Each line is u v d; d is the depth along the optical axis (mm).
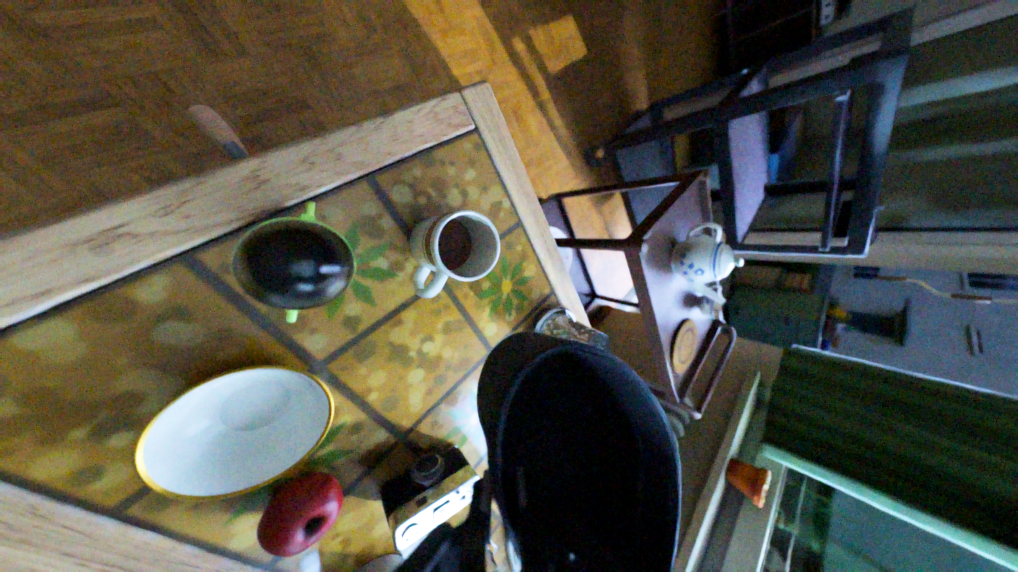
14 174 507
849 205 1145
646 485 246
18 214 514
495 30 1078
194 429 239
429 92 950
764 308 3192
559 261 533
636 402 231
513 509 183
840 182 1012
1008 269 1289
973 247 1281
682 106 1736
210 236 243
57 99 525
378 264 331
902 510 585
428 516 334
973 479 555
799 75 1307
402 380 367
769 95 872
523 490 175
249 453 262
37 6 502
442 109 356
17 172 509
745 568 763
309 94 753
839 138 812
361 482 350
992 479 540
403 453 380
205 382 218
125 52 565
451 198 380
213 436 250
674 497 229
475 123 391
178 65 609
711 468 864
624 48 1605
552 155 1349
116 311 216
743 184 1218
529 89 1214
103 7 544
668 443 229
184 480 224
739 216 1239
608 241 637
